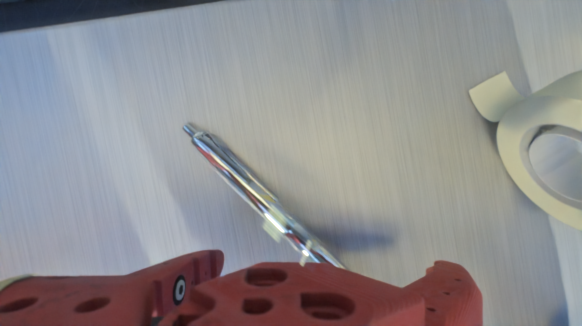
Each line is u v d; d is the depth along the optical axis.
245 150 0.125
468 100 0.132
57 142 0.120
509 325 0.135
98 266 0.122
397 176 0.130
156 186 0.123
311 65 0.127
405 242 0.131
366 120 0.129
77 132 0.120
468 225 0.133
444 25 0.130
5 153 0.119
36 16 0.131
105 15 0.133
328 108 0.127
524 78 0.134
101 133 0.121
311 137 0.127
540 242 0.136
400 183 0.130
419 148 0.131
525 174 0.125
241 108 0.125
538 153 0.119
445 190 0.132
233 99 0.125
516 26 0.133
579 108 0.092
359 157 0.129
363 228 0.130
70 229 0.121
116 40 0.121
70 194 0.121
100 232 0.122
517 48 0.133
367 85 0.128
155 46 0.122
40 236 0.120
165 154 0.123
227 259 0.126
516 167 0.128
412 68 0.130
